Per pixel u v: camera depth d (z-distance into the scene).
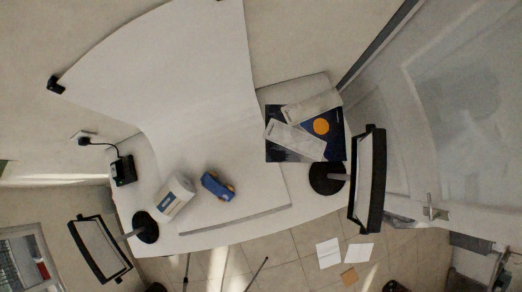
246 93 0.583
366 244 1.373
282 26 0.349
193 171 0.609
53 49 0.127
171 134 0.607
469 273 0.828
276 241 1.408
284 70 0.571
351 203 0.403
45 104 0.204
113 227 1.265
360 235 1.399
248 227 0.587
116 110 0.387
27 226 0.367
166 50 0.283
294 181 0.605
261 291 1.342
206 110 0.588
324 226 1.419
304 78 0.650
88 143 0.435
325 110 0.632
